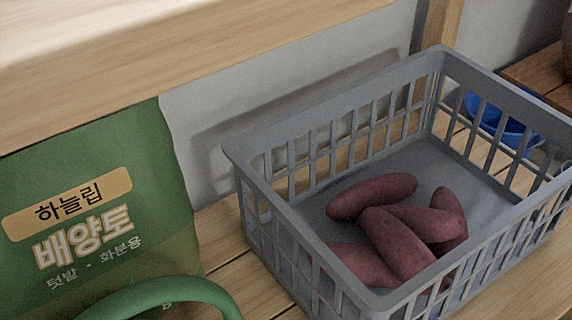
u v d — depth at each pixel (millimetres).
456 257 572
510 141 1062
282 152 949
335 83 930
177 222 640
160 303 469
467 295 726
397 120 1035
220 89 779
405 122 926
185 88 740
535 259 803
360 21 878
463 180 905
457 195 880
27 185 502
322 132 987
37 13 114
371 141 895
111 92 117
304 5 136
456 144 986
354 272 727
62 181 521
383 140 993
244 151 721
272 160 945
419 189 889
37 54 103
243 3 124
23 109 107
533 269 790
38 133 112
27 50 104
